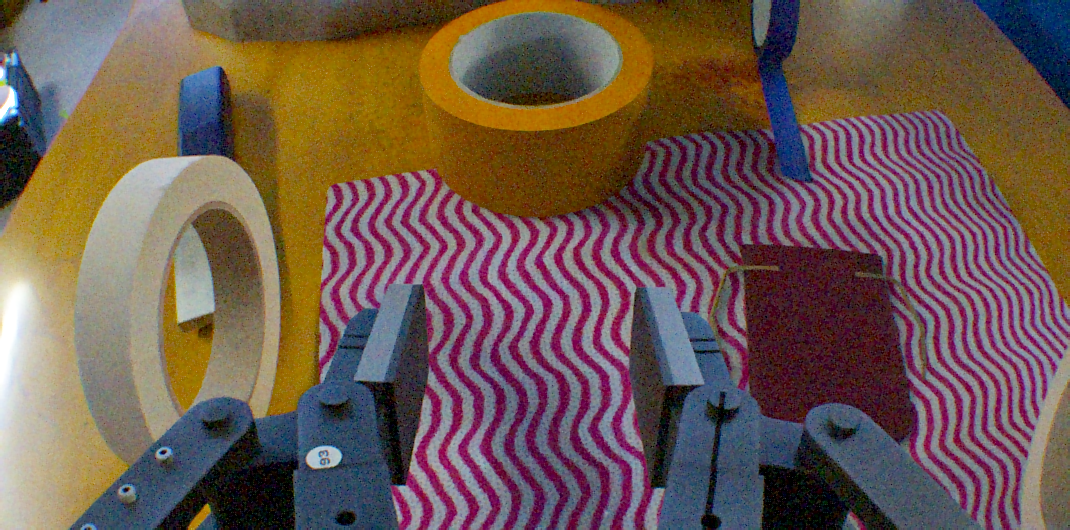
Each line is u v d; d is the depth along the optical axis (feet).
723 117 1.225
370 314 0.453
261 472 0.319
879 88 1.293
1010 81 1.343
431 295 0.988
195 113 1.139
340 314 0.973
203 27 1.453
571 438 0.862
